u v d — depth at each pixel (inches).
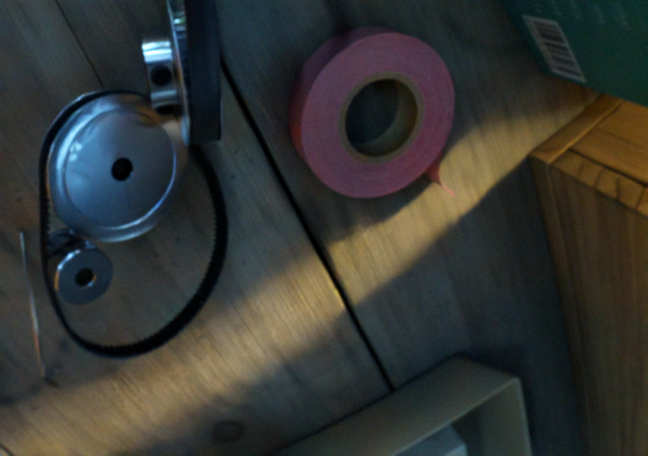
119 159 5.78
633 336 6.13
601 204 5.99
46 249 4.96
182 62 4.56
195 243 6.47
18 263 6.01
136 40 6.02
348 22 6.54
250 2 6.24
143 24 6.01
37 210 5.99
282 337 6.94
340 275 7.00
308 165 6.27
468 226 7.39
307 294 6.93
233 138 6.40
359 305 7.14
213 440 6.97
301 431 7.30
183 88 4.48
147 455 6.76
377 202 6.96
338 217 6.85
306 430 7.32
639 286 5.67
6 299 6.02
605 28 5.28
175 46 4.51
